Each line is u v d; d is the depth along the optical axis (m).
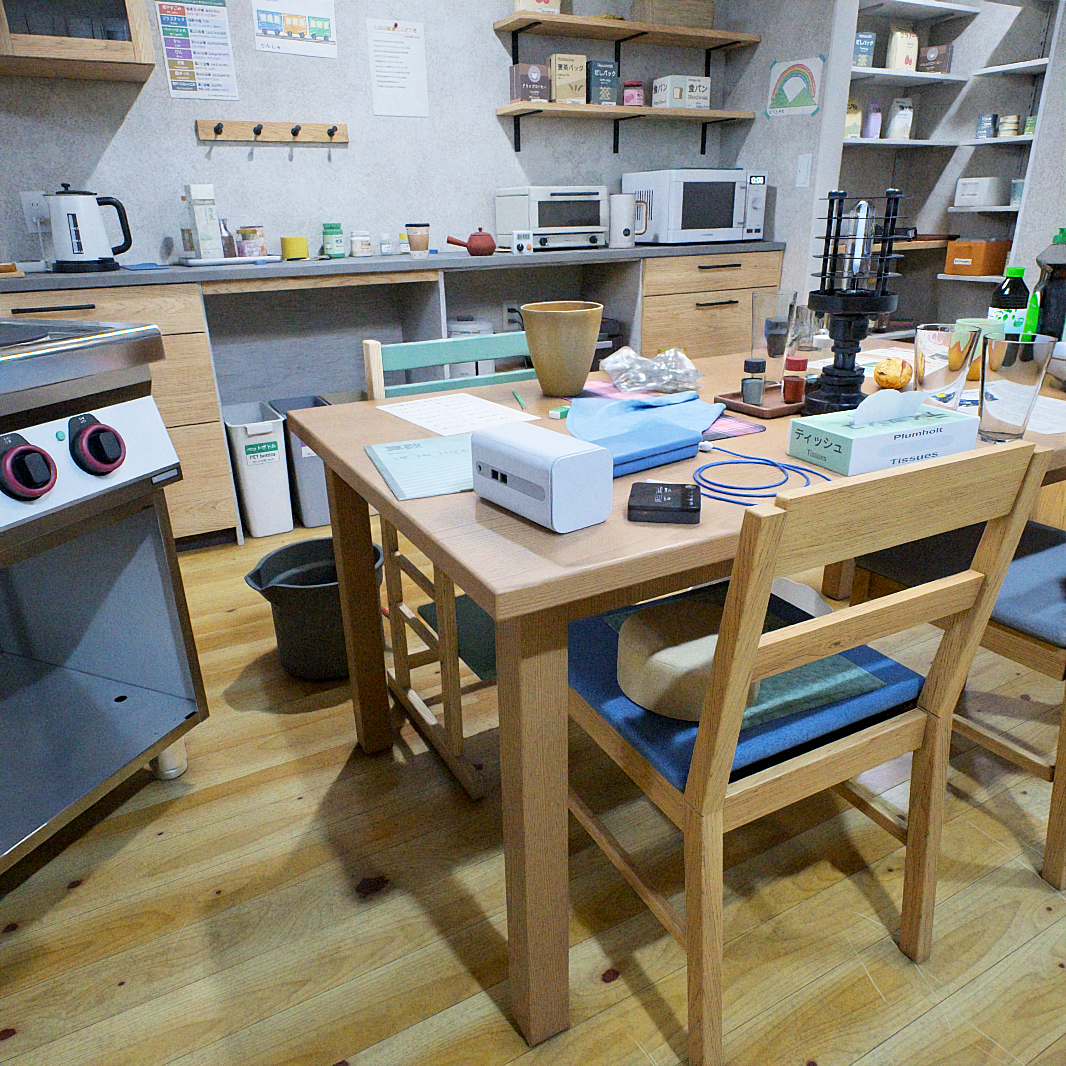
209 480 2.539
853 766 1.004
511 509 0.899
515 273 3.285
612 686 1.063
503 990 1.125
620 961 1.164
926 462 0.795
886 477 0.755
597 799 1.485
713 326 3.315
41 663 1.700
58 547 1.549
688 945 0.953
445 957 1.176
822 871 1.314
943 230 4.082
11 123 2.371
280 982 1.144
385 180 2.933
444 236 3.105
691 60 3.372
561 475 0.823
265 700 1.812
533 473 0.842
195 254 2.572
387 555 1.648
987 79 3.749
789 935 1.200
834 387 1.225
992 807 1.444
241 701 1.810
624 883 1.299
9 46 2.050
